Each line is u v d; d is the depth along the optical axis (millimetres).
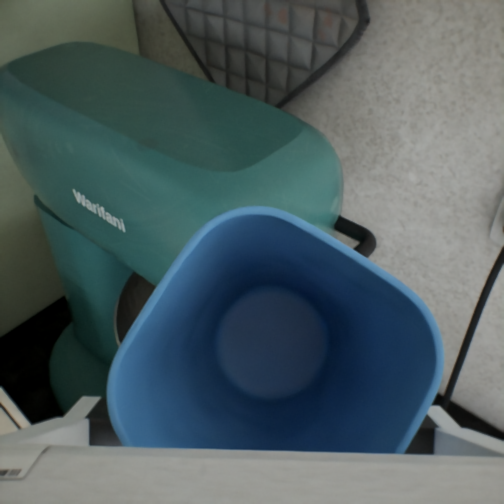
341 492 74
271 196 288
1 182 558
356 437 132
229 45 491
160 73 393
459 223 452
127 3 582
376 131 460
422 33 388
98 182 344
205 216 289
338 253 116
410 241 498
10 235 595
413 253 503
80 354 582
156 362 138
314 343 207
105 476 76
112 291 500
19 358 623
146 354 129
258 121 333
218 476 77
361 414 139
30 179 430
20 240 609
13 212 585
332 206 330
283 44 448
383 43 413
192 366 172
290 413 187
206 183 288
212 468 80
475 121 396
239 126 329
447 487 76
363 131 469
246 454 85
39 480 75
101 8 561
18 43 509
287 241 133
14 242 604
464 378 545
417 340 120
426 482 77
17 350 632
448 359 546
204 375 182
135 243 354
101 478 76
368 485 76
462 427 549
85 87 375
